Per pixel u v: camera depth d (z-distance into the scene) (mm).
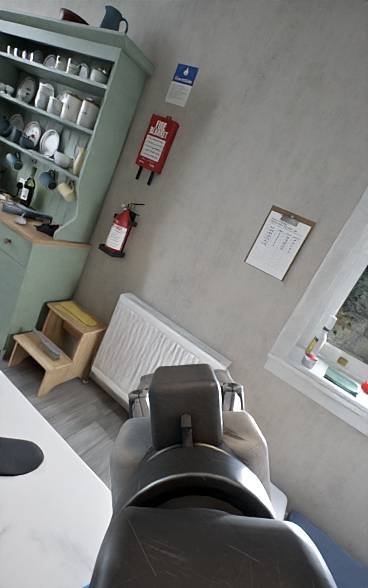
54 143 2158
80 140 2048
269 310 1537
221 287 1656
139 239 1903
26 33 1914
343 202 1350
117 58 1583
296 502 1528
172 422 91
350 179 1332
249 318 1590
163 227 1813
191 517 56
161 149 1735
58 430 1653
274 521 58
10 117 2397
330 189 1372
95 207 1964
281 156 1465
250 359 1600
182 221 1748
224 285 1647
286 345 1495
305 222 1420
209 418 91
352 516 1408
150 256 1871
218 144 1616
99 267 2081
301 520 1402
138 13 1809
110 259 2029
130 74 1684
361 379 1589
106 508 507
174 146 1744
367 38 1272
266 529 54
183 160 1722
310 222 1410
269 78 1471
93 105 1761
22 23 1916
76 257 2023
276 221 1483
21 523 438
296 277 1465
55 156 1904
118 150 1883
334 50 1332
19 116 2322
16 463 507
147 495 70
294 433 1513
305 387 1460
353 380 1588
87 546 447
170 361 1687
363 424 1350
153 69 1744
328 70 1348
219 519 56
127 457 96
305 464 1496
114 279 2022
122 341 1859
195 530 52
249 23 1501
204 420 91
